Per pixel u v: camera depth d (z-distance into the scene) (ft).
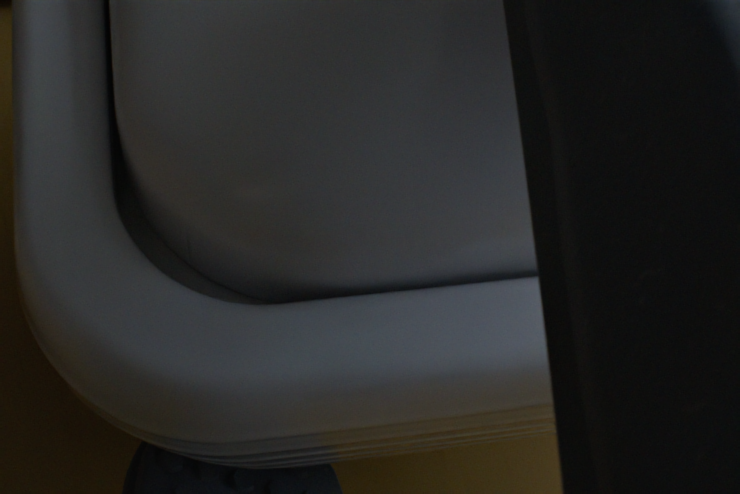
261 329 0.316
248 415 0.315
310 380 0.312
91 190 0.331
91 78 0.348
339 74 0.316
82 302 0.316
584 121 0.183
